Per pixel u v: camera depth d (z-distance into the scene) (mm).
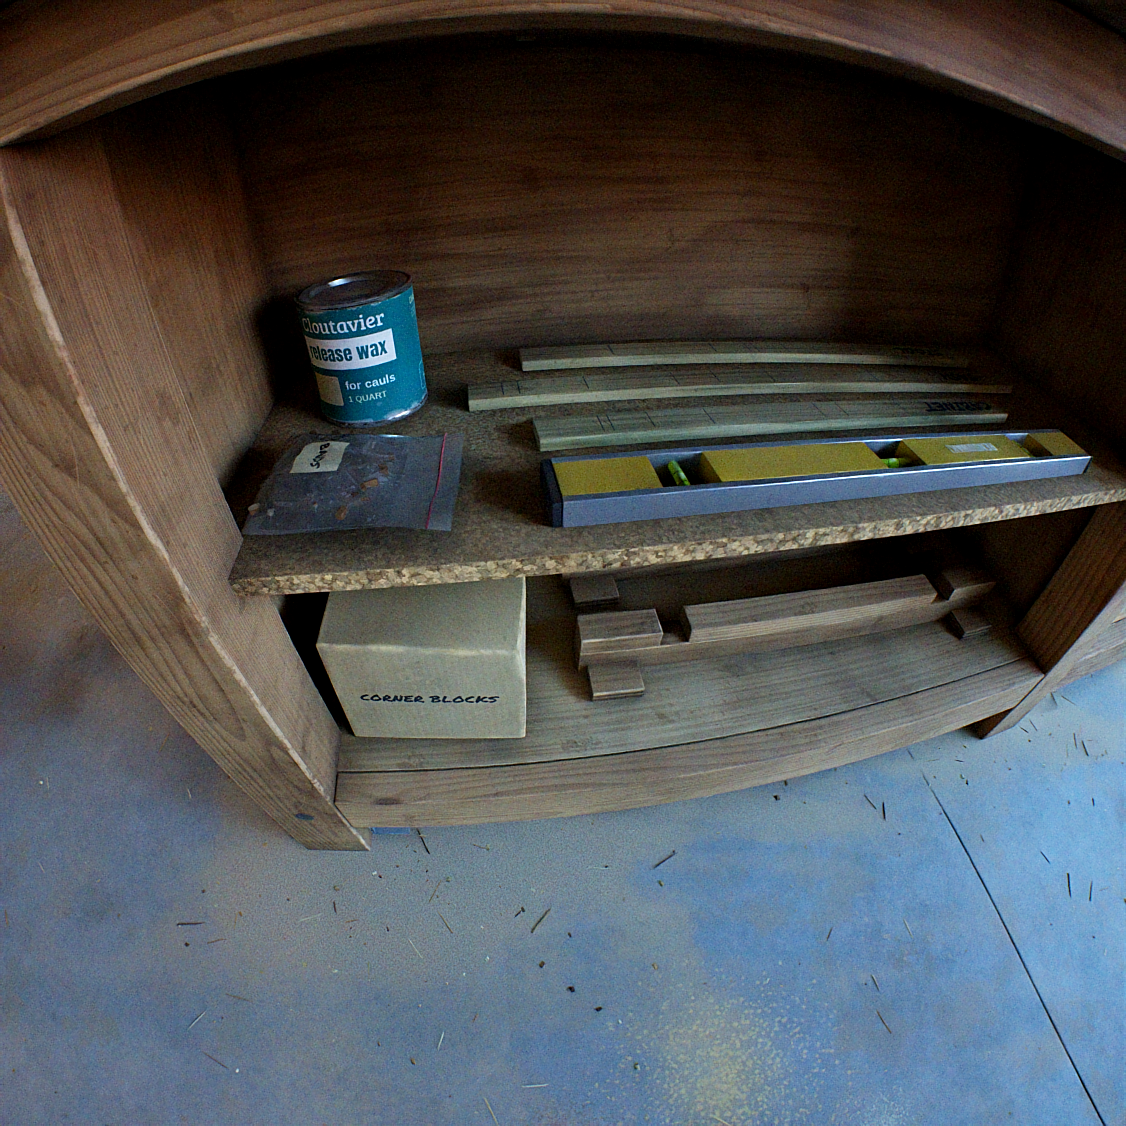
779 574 696
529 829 635
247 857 619
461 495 406
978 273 526
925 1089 277
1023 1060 252
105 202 220
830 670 567
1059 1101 201
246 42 133
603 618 596
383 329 447
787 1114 310
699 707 560
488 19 141
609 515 362
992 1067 263
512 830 636
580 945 513
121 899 558
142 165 298
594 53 413
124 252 242
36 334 192
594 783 507
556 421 455
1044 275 447
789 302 580
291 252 539
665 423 440
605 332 612
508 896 569
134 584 294
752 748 510
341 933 542
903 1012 357
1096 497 333
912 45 121
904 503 351
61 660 899
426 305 587
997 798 518
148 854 615
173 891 575
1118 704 543
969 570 569
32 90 128
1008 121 400
